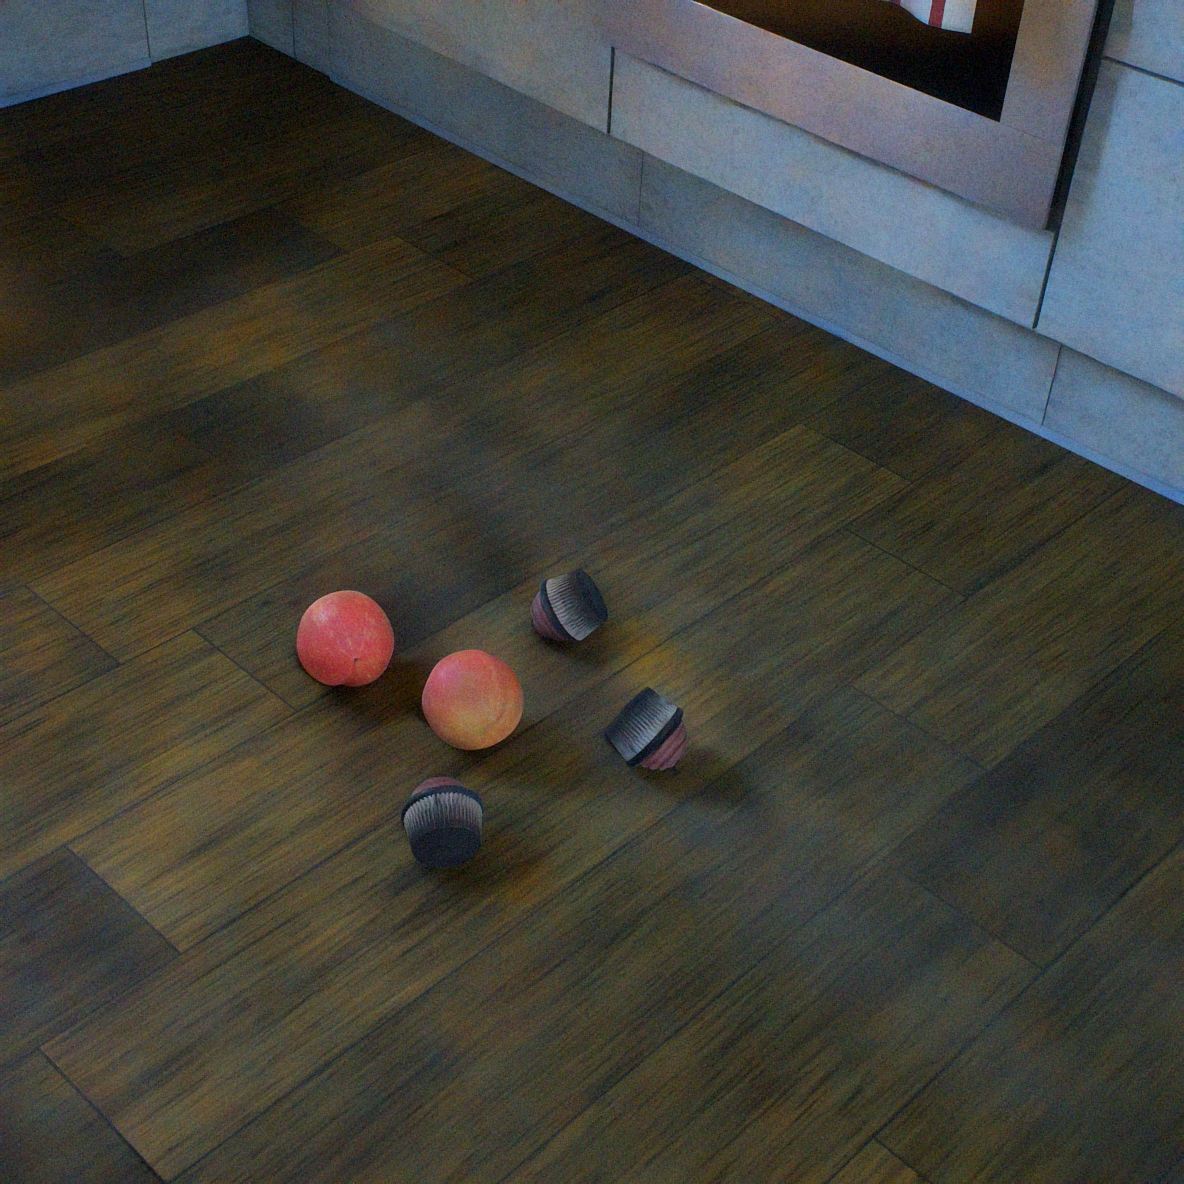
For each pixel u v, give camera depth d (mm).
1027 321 1872
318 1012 1345
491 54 2277
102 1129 1263
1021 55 1727
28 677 1613
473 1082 1304
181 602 1704
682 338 2127
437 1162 1253
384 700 1612
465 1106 1288
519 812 1513
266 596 1717
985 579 1794
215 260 2211
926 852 1502
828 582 1778
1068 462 1963
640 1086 1308
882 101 1858
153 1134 1261
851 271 2095
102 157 2403
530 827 1500
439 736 1546
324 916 1416
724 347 2116
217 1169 1242
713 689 1646
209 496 1836
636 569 1778
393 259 2238
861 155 1934
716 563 1793
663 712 1528
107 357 2028
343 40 2580
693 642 1696
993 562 1817
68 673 1620
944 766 1583
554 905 1436
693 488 1891
